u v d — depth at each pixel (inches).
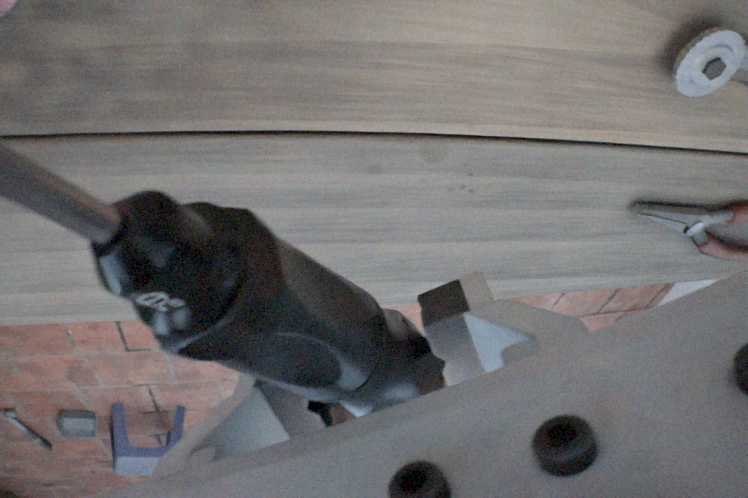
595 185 12.08
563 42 8.75
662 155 11.68
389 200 11.15
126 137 8.64
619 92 9.89
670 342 2.19
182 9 7.06
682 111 10.62
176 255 2.06
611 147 11.22
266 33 7.66
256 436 4.03
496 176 11.19
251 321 2.35
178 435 81.26
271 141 9.32
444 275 13.82
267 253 2.49
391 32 8.06
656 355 2.16
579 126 10.45
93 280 11.25
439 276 13.81
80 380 71.99
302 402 4.20
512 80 9.23
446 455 2.19
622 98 10.03
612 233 13.88
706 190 13.18
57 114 7.89
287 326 2.64
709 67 8.71
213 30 7.43
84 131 8.27
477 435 2.22
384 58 8.42
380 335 3.59
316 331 2.87
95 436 84.76
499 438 2.15
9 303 11.27
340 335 3.10
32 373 68.16
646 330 2.33
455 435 2.27
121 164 8.98
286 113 8.90
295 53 8.03
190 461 3.43
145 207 2.04
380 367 3.65
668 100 10.29
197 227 2.21
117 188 9.38
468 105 9.52
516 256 13.80
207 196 10.03
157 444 96.14
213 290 2.25
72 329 61.83
